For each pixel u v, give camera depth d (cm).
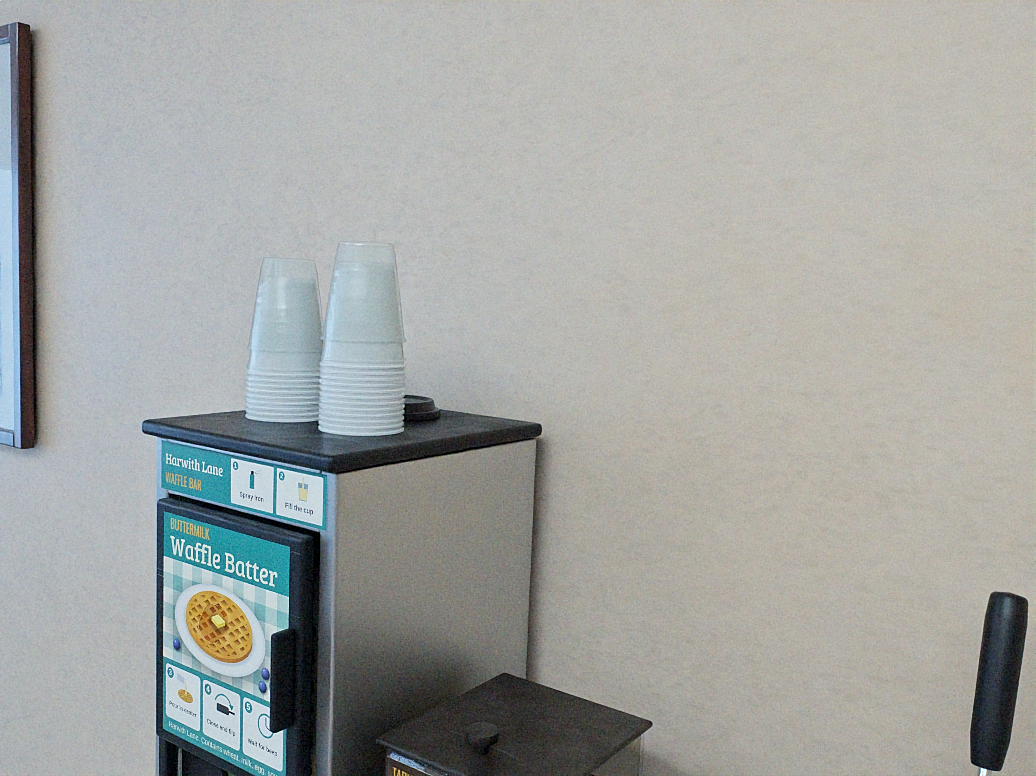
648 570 91.4
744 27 82.7
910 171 75.4
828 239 79.5
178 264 132.0
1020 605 65.0
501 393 100.5
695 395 87.4
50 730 160.3
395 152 107.2
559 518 97.1
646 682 92.2
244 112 122.0
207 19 125.2
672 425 89.0
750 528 85.1
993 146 71.9
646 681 92.2
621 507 92.7
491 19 98.4
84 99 143.2
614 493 93.1
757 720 85.7
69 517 152.7
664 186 88.0
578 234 93.8
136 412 140.0
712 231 85.5
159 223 134.0
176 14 129.0
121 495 143.6
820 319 80.3
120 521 144.2
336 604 73.8
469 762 72.7
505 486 90.7
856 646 80.1
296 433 81.1
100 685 150.2
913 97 75.0
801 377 81.5
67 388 150.8
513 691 85.7
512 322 99.1
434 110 103.6
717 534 87.0
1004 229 71.8
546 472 97.7
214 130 125.7
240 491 79.4
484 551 89.0
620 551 93.1
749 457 84.7
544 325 96.8
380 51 107.7
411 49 105.0
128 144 137.3
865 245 77.8
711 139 85.1
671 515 89.6
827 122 79.0
